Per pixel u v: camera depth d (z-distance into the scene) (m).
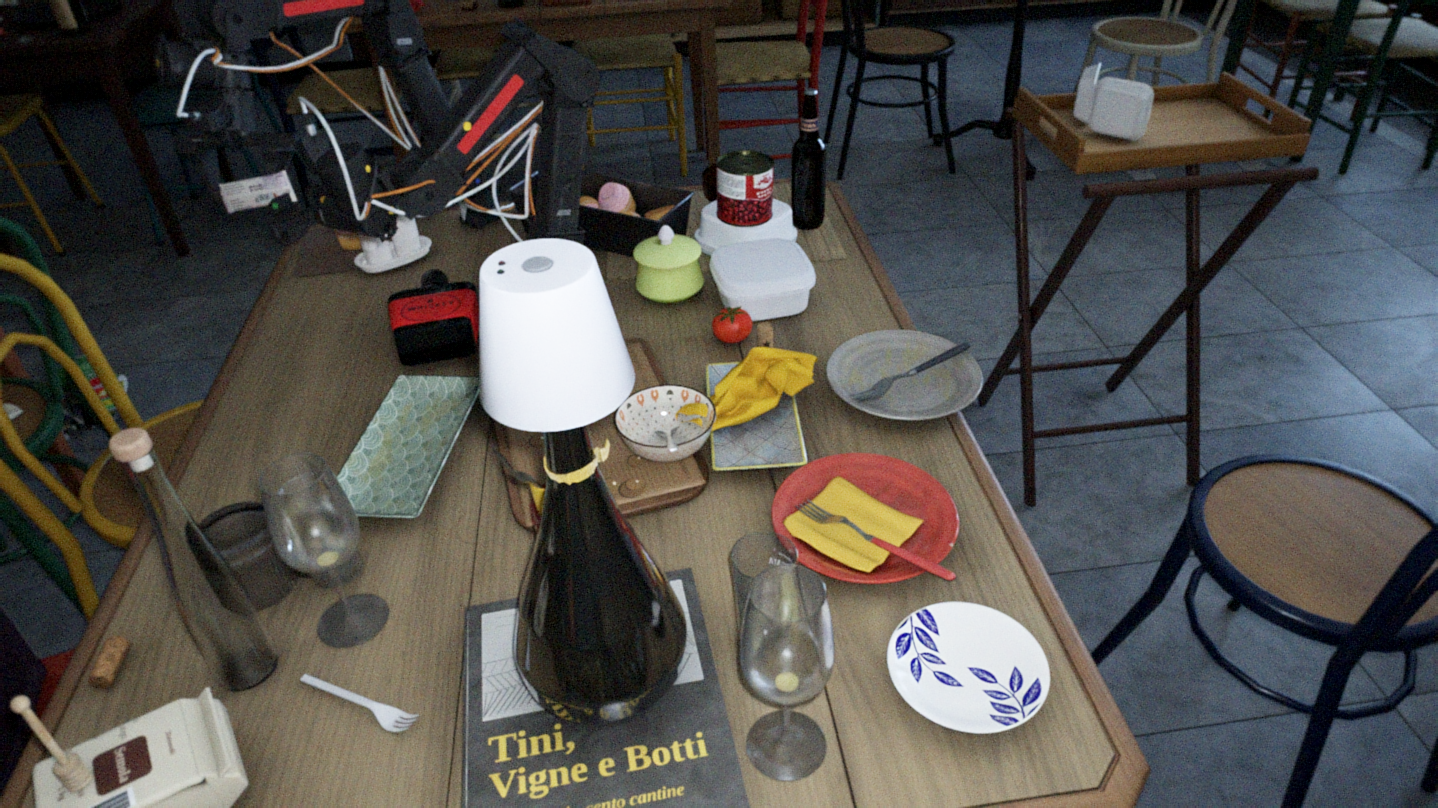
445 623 0.989
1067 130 1.749
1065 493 2.223
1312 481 1.557
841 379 1.288
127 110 3.005
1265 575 1.399
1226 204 3.407
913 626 0.936
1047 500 2.206
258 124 4.363
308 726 0.894
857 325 1.424
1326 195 3.442
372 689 0.925
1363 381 2.535
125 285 3.171
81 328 1.692
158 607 1.018
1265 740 1.691
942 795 0.820
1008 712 0.861
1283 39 4.928
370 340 1.432
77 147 4.213
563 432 0.701
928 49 3.450
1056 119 1.789
